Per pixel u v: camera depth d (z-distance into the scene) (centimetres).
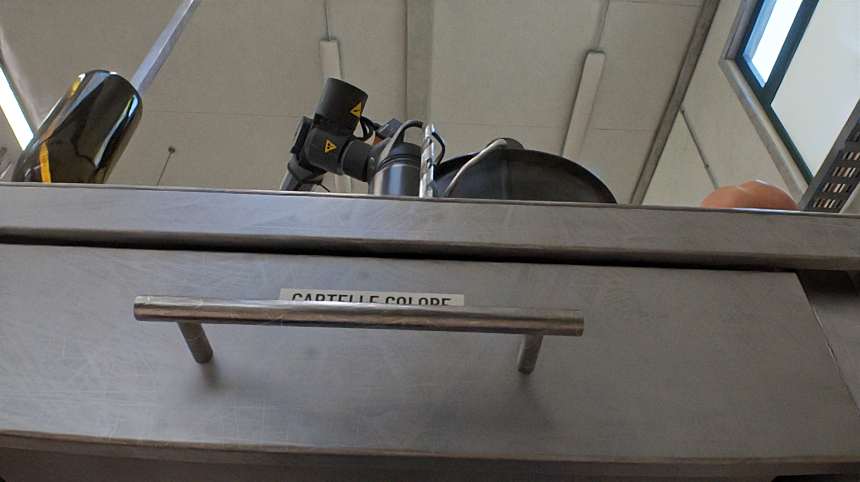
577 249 34.8
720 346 31.4
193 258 34.2
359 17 460.7
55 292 32.2
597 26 462.7
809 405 29.2
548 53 480.1
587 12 454.6
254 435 27.2
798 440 27.9
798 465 27.5
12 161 569.0
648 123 527.8
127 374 29.1
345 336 31.0
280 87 507.2
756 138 382.8
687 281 34.3
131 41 476.7
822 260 35.1
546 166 67.9
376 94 510.3
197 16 461.3
